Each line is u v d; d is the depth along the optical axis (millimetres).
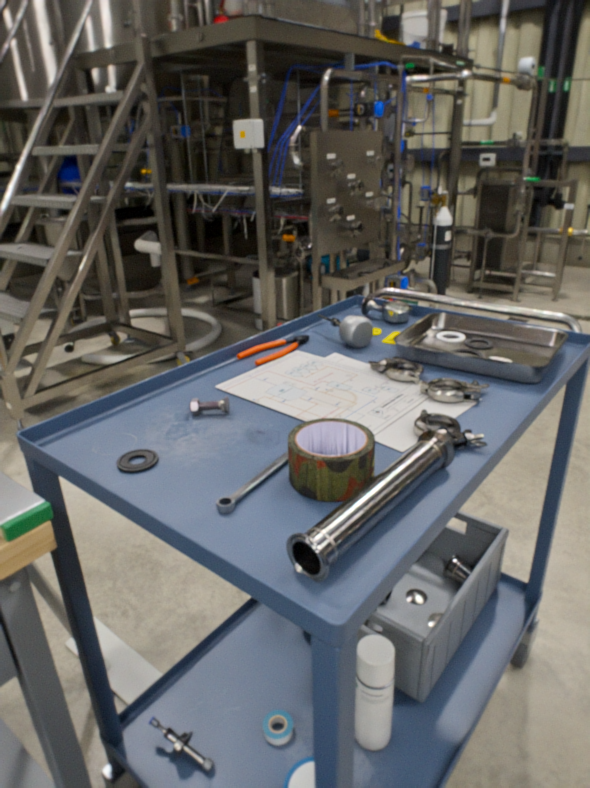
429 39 3268
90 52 2886
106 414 839
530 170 4229
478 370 924
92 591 1622
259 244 2630
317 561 528
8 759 983
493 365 904
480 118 5438
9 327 3555
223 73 4040
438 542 1382
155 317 4148
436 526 551
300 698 1072
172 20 2468
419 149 5812
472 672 1111
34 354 3494
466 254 4449
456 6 5128
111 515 1952
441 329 1136
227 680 1113
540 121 3703
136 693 1297
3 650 670
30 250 2671
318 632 448
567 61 4595
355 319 1045
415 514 596
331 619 469
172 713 1051
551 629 1445
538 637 1424
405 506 609
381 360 954
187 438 764
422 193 4556
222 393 896
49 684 735
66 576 821
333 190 2525
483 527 1281
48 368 3265
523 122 5230
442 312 1194
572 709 1243
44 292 2443
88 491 644
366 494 564
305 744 989
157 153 2715
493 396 854
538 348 1022
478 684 1086
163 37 2536
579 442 2304
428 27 3260
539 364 952
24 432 747
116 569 1703
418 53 3191
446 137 5742
